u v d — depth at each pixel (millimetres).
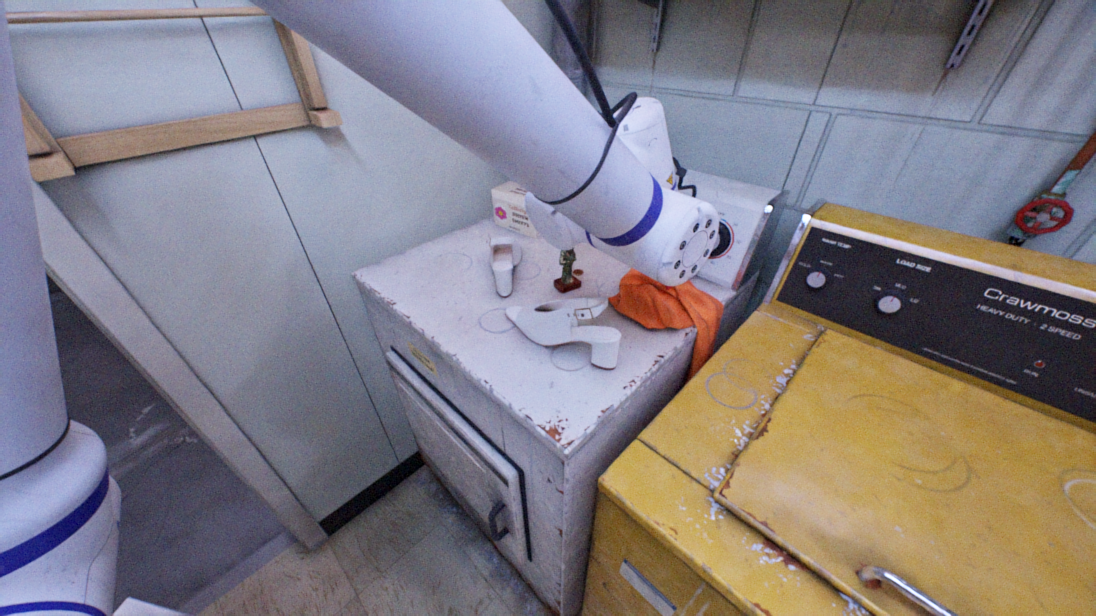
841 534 437
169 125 648
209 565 1278
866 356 650
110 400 1838
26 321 274
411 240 1075
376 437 1299
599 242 493
